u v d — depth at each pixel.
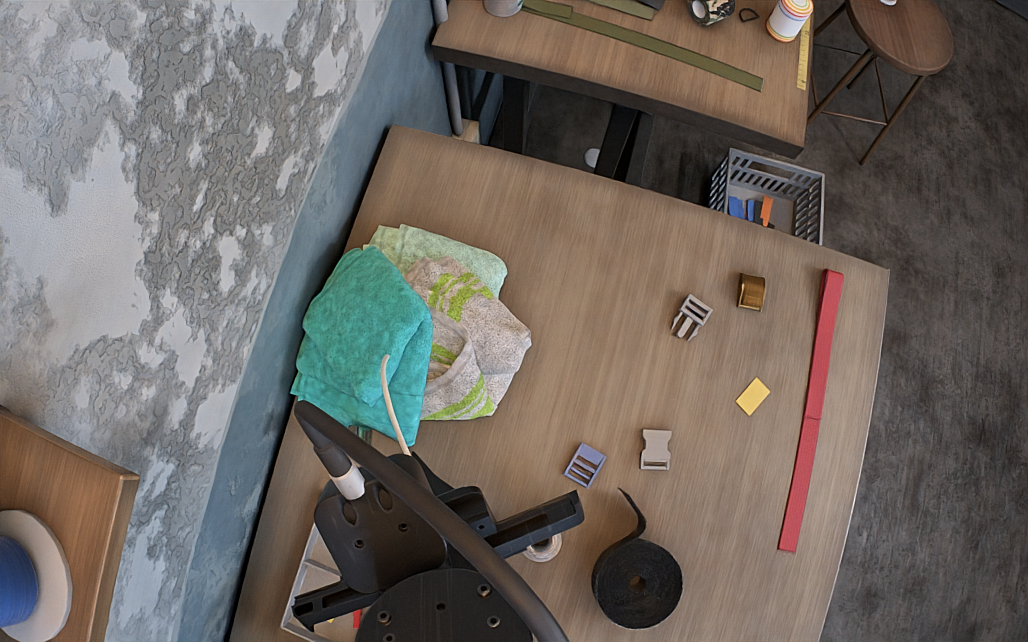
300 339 0.700
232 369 0.545
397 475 0.165
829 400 0.700
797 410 0.698
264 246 0.545
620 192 0.750
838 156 1.611
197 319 0.460
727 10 0.791
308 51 0.507
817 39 1.692
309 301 0.696
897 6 1.149
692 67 0.810
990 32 1.732
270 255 0.563
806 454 0.687
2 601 0.190
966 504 1.417
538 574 0.664
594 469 0.680
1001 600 1.358
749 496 0.679
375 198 0.749
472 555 0.147
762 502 0.678
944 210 1.583
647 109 0.827
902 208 1.582
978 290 1.536
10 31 0.205
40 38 0.225
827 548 0.666
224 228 0.465
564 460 0.688
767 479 0.683
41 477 0.235
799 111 0.799
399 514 0.238
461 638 0.191
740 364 0.709
